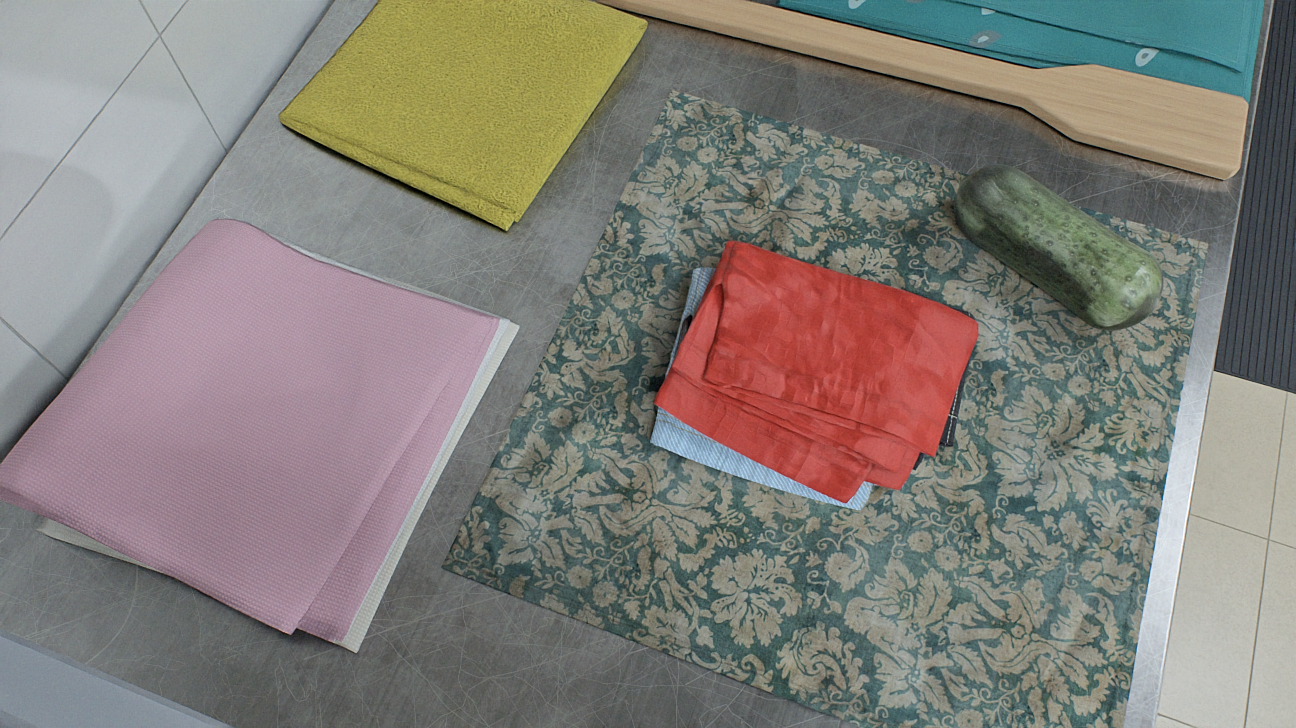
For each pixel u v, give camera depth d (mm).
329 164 775
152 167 733
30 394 691
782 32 811
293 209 757
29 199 639
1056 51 812
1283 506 1594
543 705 602
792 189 761
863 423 649
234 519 631
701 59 818
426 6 826
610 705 602
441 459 666
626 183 766
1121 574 633
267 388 676
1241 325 1730
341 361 682
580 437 675
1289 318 1733
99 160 683
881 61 799
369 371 674
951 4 833
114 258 726
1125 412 681
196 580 615
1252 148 1889
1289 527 1579
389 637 620
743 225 747
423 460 650
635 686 607
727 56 819
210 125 778
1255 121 1916
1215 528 1579
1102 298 674
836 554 640
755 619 623
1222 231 744
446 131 774
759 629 620
